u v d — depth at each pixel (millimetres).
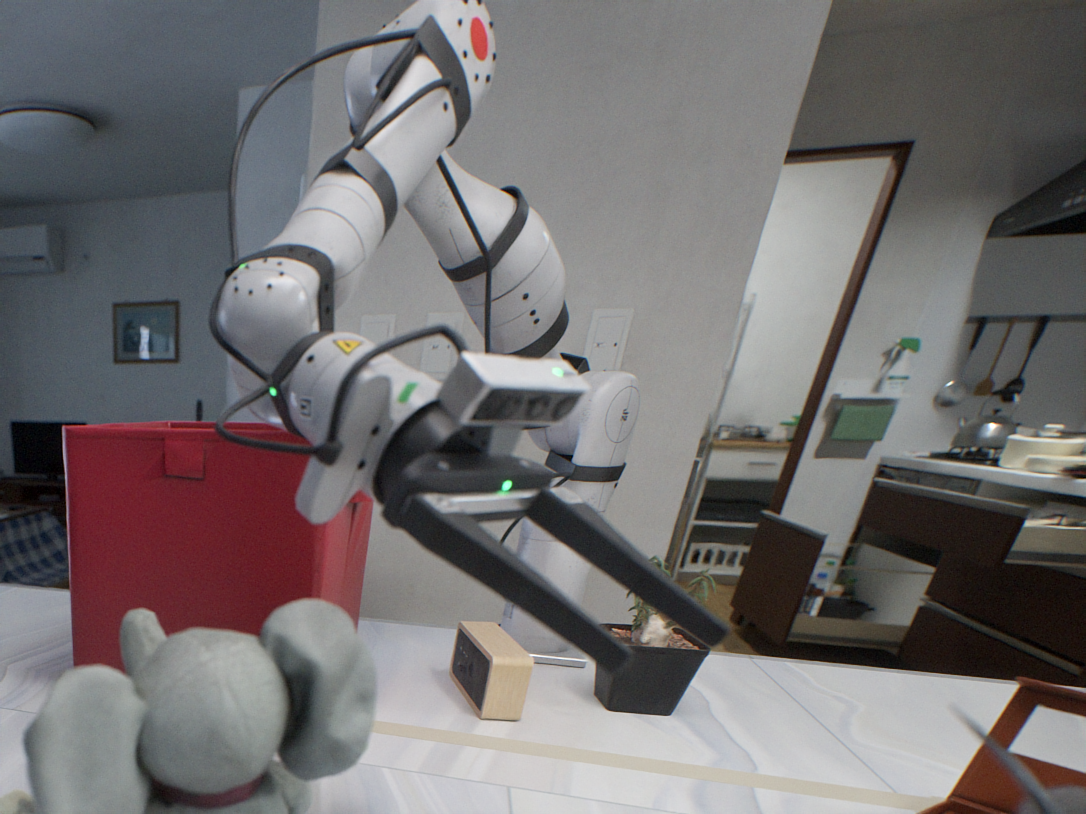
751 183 1248
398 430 478
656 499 1479
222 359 5667
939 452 3293
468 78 585
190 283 5525
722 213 1275
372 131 540
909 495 2646
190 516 707
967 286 3120
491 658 767
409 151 564
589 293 1381
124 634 478
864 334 3288
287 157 3565
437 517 381
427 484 401
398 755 712
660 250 1323
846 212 4210
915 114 2973
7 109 3756
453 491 417
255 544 693
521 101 1304
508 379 375
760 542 3615
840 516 3580
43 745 359
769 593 3418
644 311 1365
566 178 1326
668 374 1391
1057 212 2664
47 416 6334
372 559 1715
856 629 3126
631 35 1224
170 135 4144
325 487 443
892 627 3081
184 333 5683
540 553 929
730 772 686
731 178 1254
